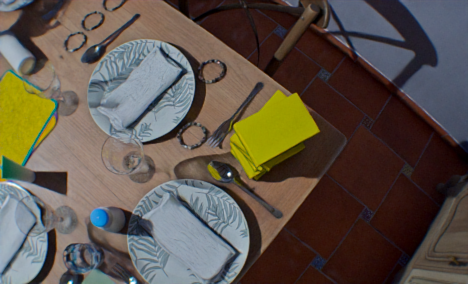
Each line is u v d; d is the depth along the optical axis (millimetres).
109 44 894
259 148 668
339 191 1598
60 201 785
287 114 687
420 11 1178
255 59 1745
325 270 1504
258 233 791
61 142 822
